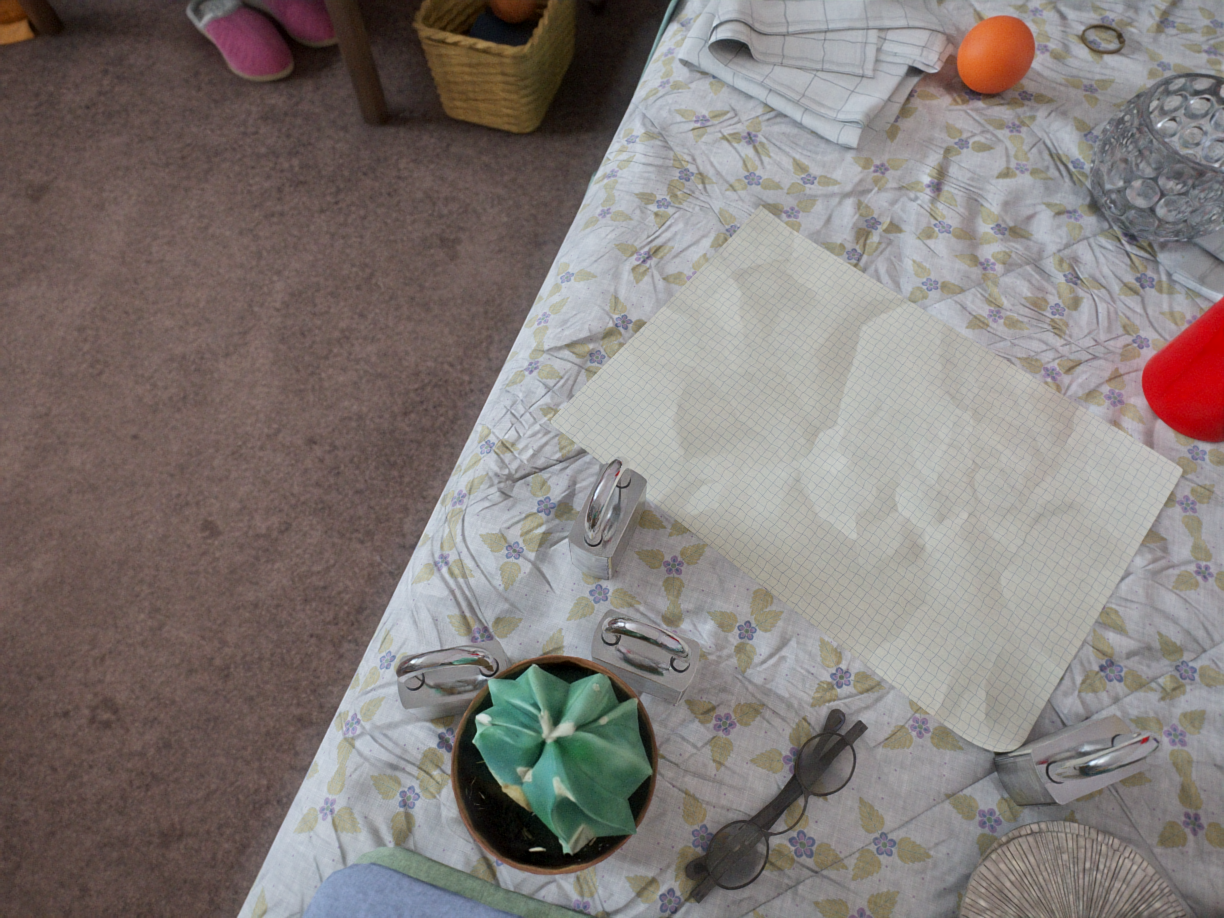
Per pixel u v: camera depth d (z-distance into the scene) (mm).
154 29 1426
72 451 1075
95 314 1168
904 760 394
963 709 404
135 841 877
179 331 1157
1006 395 482
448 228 1242
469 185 1279
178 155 1300
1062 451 467
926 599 428
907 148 571
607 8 1460
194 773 907
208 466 1068
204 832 881
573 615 423
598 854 322
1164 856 377
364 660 435
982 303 511
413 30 1431
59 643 967
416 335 1158
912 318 506
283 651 965
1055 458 465
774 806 379
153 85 1367
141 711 935
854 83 580
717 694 406
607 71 1391
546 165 1298
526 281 1200
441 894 317
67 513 1038
